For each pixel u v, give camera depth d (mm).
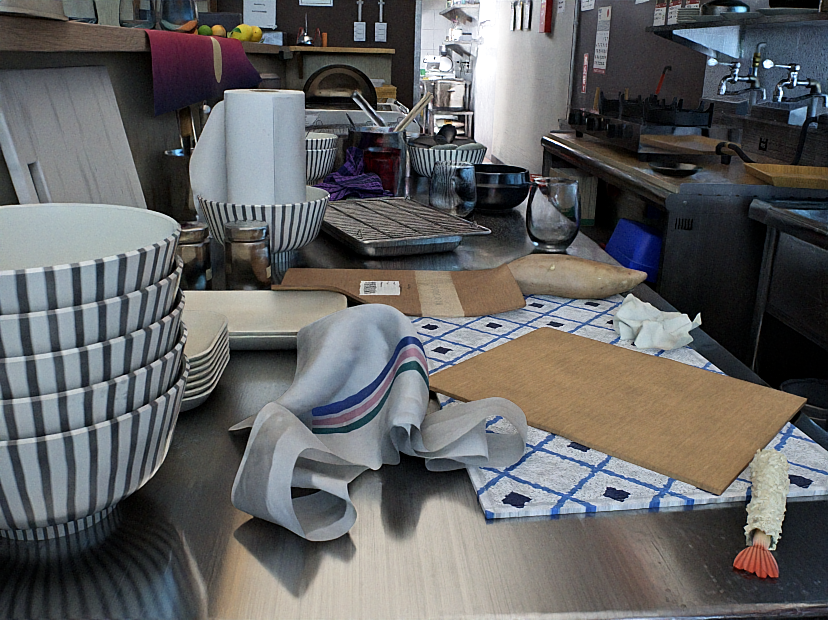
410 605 434
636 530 509
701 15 2802
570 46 5430
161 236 517
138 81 1256
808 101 2524
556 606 436
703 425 642
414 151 1805
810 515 530
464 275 1069
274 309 895
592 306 961
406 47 5281
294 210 1071
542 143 3217
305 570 461
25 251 543
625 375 739
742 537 504
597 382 722
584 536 502
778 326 2042
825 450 613
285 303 903
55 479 427
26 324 391
